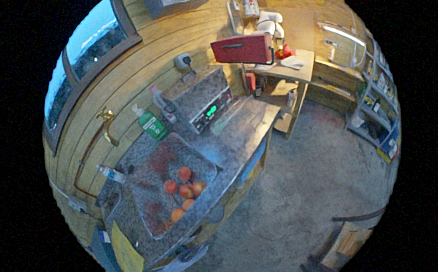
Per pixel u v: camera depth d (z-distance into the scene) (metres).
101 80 0.260
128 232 0.246
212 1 0.406
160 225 0.330
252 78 0.646
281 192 0.919
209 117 0.465
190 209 0.286
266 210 0.861
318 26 0.572
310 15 0.517
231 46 0.434
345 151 0.836
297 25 0.759
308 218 0.657
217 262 0.618
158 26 0.328
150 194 0.485
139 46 0.325
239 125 0.423
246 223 0.837
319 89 1.235
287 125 1.182
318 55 0.887
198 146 0.430
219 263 0.608
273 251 0.576
